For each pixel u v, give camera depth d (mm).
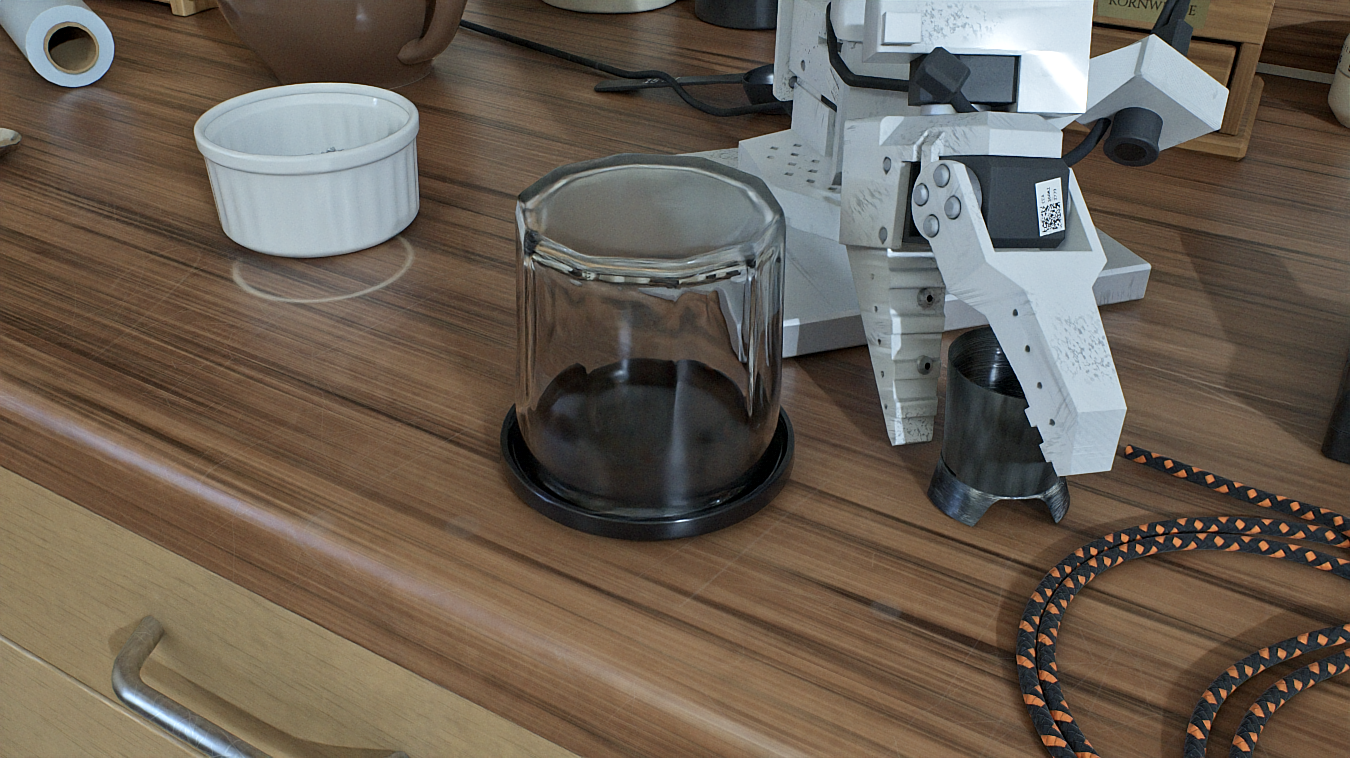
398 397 408
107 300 462
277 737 463
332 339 440
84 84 666
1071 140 619
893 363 372
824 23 485
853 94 433
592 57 724
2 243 502
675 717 299
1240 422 402
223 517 367
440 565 336
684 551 343
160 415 397
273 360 427
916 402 376
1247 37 573
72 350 431
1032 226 332
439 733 399
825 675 304
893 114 437
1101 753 284
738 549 344
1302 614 325
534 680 321
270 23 622
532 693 324
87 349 431
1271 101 674
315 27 619
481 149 597
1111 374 317
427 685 389
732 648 311
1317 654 312
